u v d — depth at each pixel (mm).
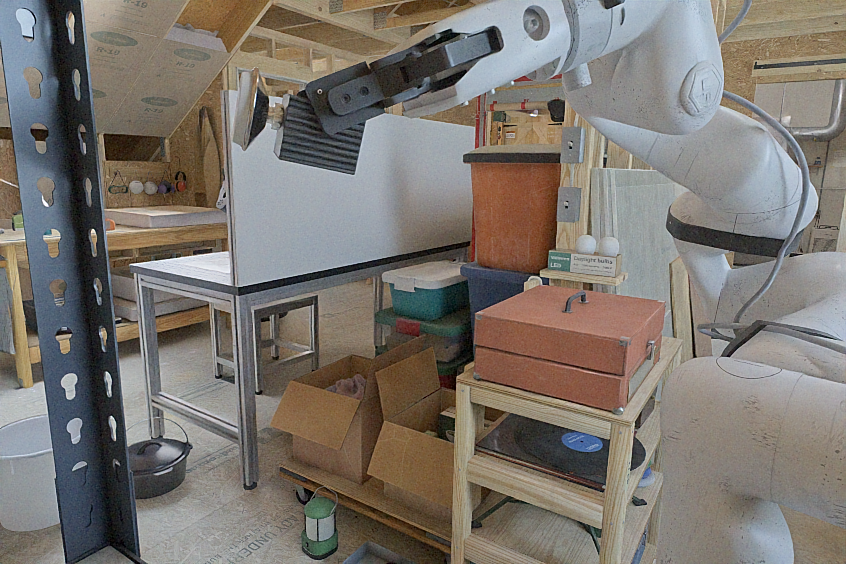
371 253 2445
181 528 1829
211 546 1745
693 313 2863
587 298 1404
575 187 1664
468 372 1314
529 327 1172
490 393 1240
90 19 3585
